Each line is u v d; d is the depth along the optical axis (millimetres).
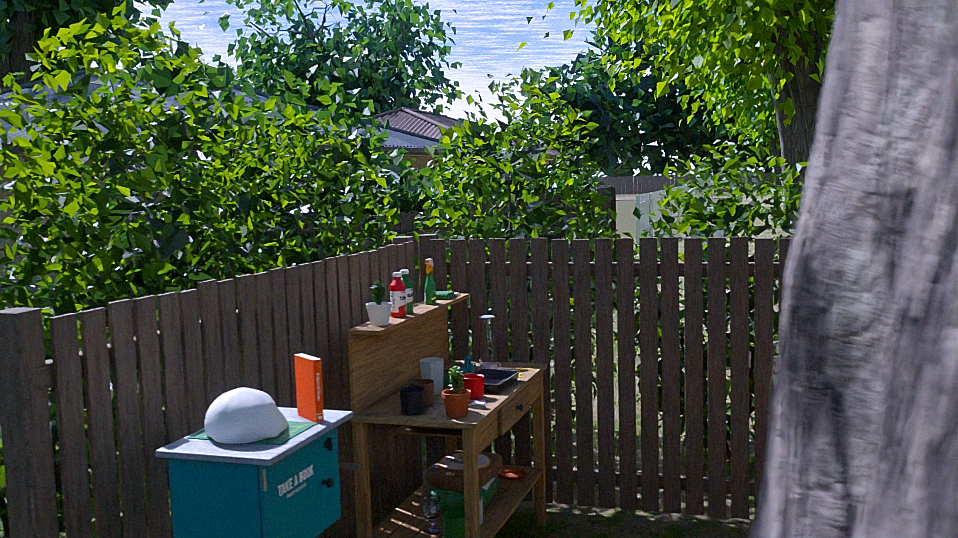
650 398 4824
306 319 3879
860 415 447
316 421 2761
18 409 2462
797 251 698
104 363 2717
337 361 4156
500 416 4046
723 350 4684
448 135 5879
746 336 4642
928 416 332
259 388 3555
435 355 4776
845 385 460
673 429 4804
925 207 370
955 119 356
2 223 4126
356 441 3886
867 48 473
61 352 2555
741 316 4639
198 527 2551
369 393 4006
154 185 4296
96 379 2686
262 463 2431
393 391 4256
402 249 4870
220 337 3309
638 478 4909
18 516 2502
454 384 3802
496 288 5015
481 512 4097
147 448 2905
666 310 4749
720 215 5259
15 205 3720
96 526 2703
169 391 3008
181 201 5164
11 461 2489
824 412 475
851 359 457
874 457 394
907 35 434
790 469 507
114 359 2764
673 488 4838
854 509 441
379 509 4623
